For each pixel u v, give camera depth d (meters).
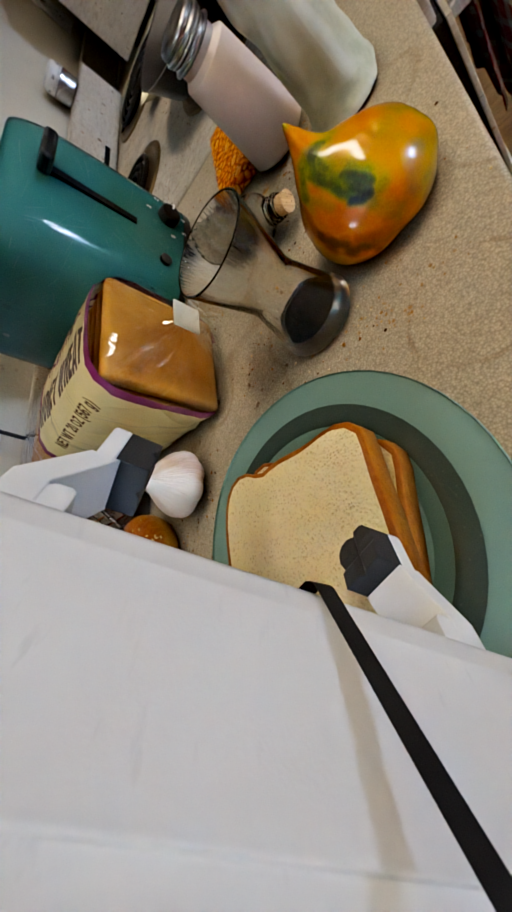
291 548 0.179
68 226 0.317
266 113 0.274
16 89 0.784
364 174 0.172
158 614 0.052
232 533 0.219
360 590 0.118
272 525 0.193
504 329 0.153
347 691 0.056
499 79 0.525
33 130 0.319
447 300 0.175
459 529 0.141
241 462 0.255
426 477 0.156
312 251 0.257
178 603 0.055
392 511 0.142
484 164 0.172
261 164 0.308
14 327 0.395
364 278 0.217
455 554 0.141
